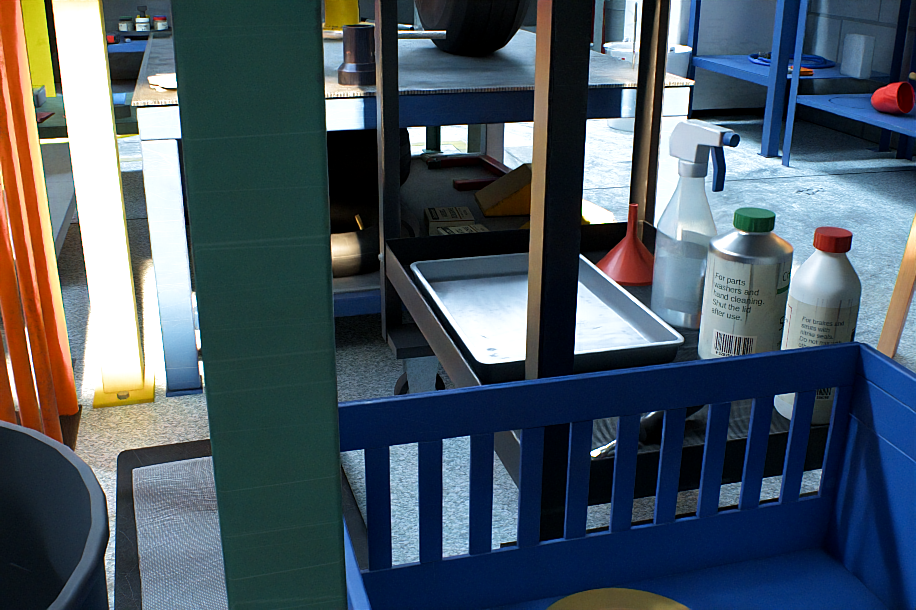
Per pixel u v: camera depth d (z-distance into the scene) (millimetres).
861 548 710
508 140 3286
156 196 1368
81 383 1518
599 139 3319
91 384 1515
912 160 3085
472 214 1947
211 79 194
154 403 1457
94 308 1415
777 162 3024
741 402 992
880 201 2599
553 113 683
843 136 3434
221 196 202
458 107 1442
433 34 1439
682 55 3362
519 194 1915
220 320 212
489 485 648
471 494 647
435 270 1314
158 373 1555
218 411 219
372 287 1549
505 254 1340
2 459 524
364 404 601
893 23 3178
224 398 219
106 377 1456
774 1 3620
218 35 191
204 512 1119
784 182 2782
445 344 1056
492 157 2482
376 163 1949
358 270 1575
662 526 702
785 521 734
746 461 703
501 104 1458
